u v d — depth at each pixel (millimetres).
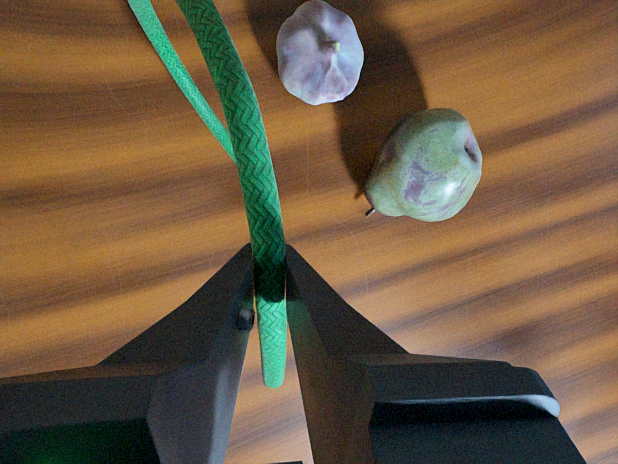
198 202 292
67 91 265
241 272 102
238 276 100
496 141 344
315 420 94
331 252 323
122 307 291
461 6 318
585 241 384
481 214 352
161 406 52
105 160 274
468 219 350
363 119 312
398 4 306
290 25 259
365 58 305
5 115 262
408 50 313
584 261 388
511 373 58
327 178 312
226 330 85
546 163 360
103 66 268
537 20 335
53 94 264
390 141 276
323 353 80
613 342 413
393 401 52
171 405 56
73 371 58
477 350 375
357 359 66
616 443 436
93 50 266
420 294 350
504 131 344
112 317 291
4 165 264
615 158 376
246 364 321
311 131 304
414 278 346
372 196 297
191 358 71
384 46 308
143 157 279
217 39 110
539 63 342
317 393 89
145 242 288
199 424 72
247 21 282
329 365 76
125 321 293
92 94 268
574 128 360
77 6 262
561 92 351
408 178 272
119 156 276
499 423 59
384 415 54
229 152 284
